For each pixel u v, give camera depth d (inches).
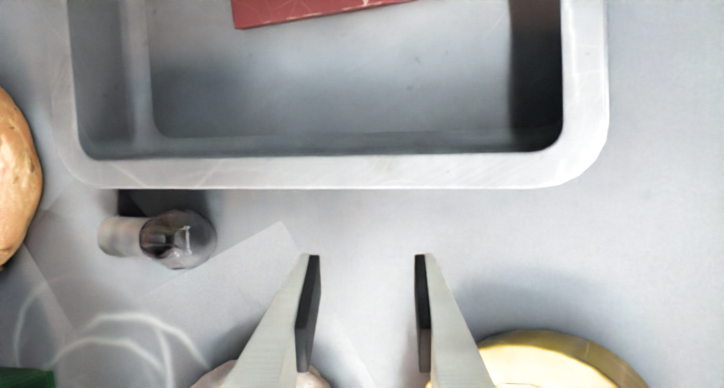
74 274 13.36
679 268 9.50
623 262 9.75
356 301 11.28
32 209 13.08
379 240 11.04
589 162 8.44
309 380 11.26
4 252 12.93
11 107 12.98
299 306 6.24
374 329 11.22
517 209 10.21
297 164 9.82
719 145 9.18
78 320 13.43
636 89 9.47
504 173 8.79
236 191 11.89
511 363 9.67
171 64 11.87
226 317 12.21
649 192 9.54
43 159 13.35
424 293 6.40
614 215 9.73
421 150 10.14
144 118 12.11
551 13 9.58
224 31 11.44
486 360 9.79
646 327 9.73
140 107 12.10
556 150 8.53
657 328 9.68
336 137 10.88
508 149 9.51
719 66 9.09
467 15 9.99
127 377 13.13
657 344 9.70
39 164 13.19
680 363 9.61
